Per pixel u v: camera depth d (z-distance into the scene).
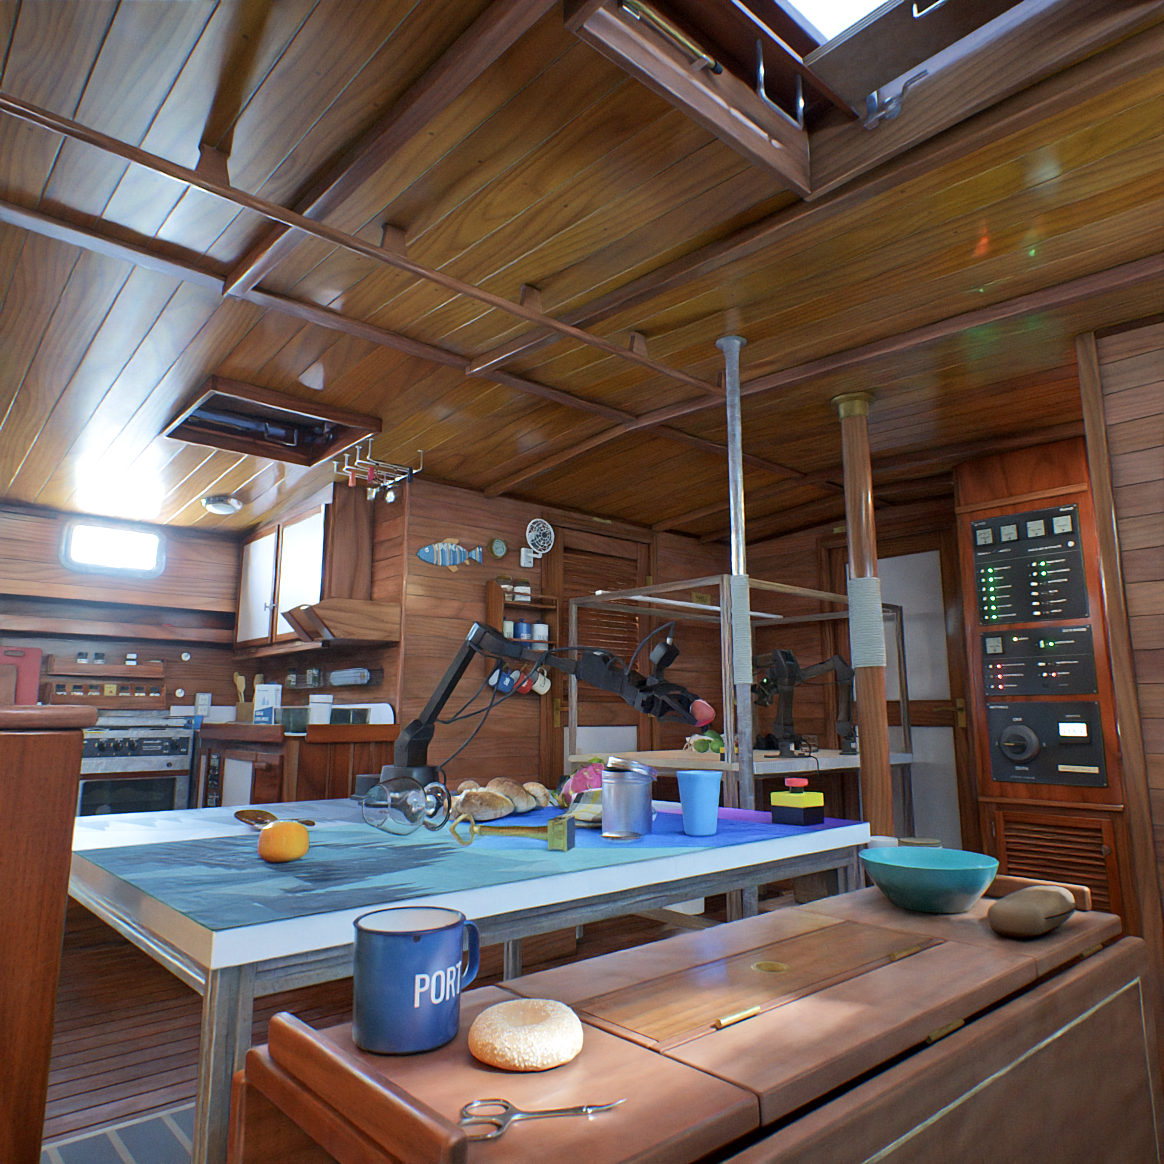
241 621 4.361
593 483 3.913
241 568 4.444
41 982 0.777
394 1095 0.476
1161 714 2.091
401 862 1.083
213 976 0.756
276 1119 0.633
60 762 0.810
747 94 1.534
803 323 2.321
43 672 3.978
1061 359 2.507
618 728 4.302
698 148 1.589
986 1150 0.685
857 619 2.736
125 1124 2.005
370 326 2.425
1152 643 2.123
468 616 3.755
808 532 4.807
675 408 3.010
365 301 2.275
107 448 3.242
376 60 1.388
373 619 3.441
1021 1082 0.743
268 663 4.604
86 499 3.801
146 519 4.131
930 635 4.226
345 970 0.828
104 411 2.914
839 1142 0.555
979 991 0.764
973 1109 0.680
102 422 3.002
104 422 3.003
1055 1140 0.774
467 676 3.708
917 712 4.221
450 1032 0.627
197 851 1.172
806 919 1.016
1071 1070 0.818
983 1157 0.680
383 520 3.760
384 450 3.390
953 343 2.418
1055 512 3.235
